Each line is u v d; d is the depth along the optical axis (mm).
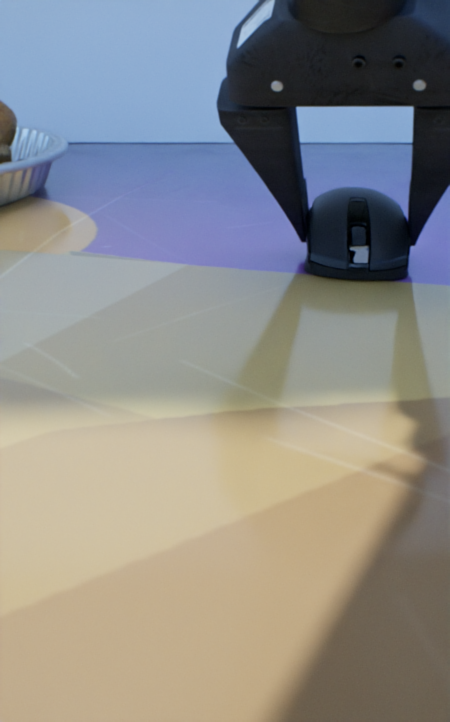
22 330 398
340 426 316
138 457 291
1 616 214
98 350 378
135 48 887
